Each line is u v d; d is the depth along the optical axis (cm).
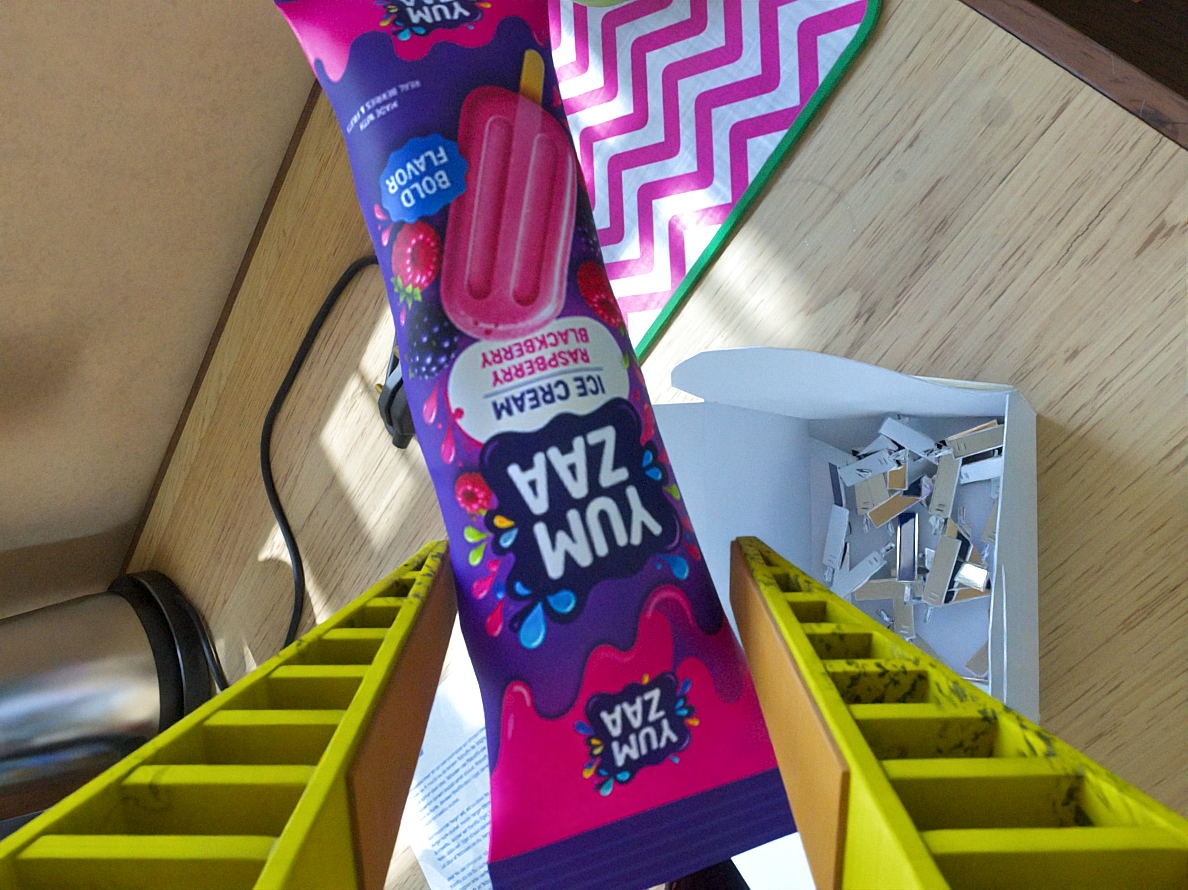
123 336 68.3
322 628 13.6
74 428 71.9
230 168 63.3
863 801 9.4
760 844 16.2
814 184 38.0
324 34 18.2
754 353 26.7
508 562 15.6
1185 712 30.3
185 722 10.9
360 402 59.4
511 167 17.3
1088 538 32.0
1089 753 32.3
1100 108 30.9
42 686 67.6
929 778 9.5
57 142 55.0
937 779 9.5
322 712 11.1
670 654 15.7
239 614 71.4
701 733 16.0
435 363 16.4
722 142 40.2
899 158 35.6
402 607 14.4
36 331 63.6
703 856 15.9
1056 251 32.1
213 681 74.9
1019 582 27.7
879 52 35.8
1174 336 29.9
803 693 11.6
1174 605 30.4
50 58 51.3
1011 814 9.6
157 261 65.3
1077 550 32.2
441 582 15.9
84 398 70.4
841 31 36.4
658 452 16.8
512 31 18.5
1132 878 8.4
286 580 66.6
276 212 64.6
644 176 43.1
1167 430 30.2
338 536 61.9
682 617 16.0
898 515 35.7
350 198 58.9
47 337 64.4
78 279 62.6
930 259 35.0
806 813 11.5
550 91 18.4
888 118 35.8
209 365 72.2
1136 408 30.8
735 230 40.5
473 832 54.4
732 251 40.7
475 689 53.6
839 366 26.9
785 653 12.7
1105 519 31.6
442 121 17.2
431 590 15.3
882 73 35.8
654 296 43.1
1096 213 31.2
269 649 68.7
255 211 67.2
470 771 54.3
